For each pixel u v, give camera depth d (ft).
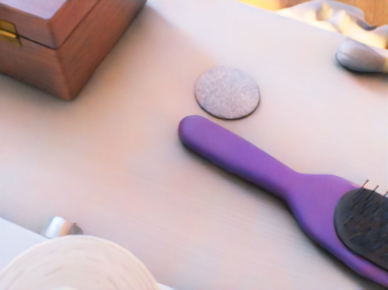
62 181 1.012
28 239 0.815
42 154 1.044
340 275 0.946
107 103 1.136
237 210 1.009
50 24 0.879
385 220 0.916
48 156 1.043
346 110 1.187
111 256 0.535
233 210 1.009
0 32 0.958
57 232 0.847
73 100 1.133
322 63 1.271
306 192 0.980
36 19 0.877
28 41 0.960
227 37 1.293
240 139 1.046
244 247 0.964
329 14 4.780
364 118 1.178
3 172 1.011
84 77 1.127
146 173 1.041
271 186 0.997
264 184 1.003
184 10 1.340
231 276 0.928
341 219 0.940
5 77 1.156
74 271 0.520
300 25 1.348
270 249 0.966
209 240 0.967
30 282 0.508
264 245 0.970
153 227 0.972
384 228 0.894
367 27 4.814
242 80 1.195
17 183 0.999
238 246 0.965
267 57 1.264
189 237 0.967
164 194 1.016
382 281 0.899
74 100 1.133
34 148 1.051
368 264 0.906
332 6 4.797
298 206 0.969
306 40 1.315
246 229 0.987
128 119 1.116
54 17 0.879
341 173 1.082
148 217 0.984
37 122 1.090
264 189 1.019
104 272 0.523
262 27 1.328
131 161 1.054
